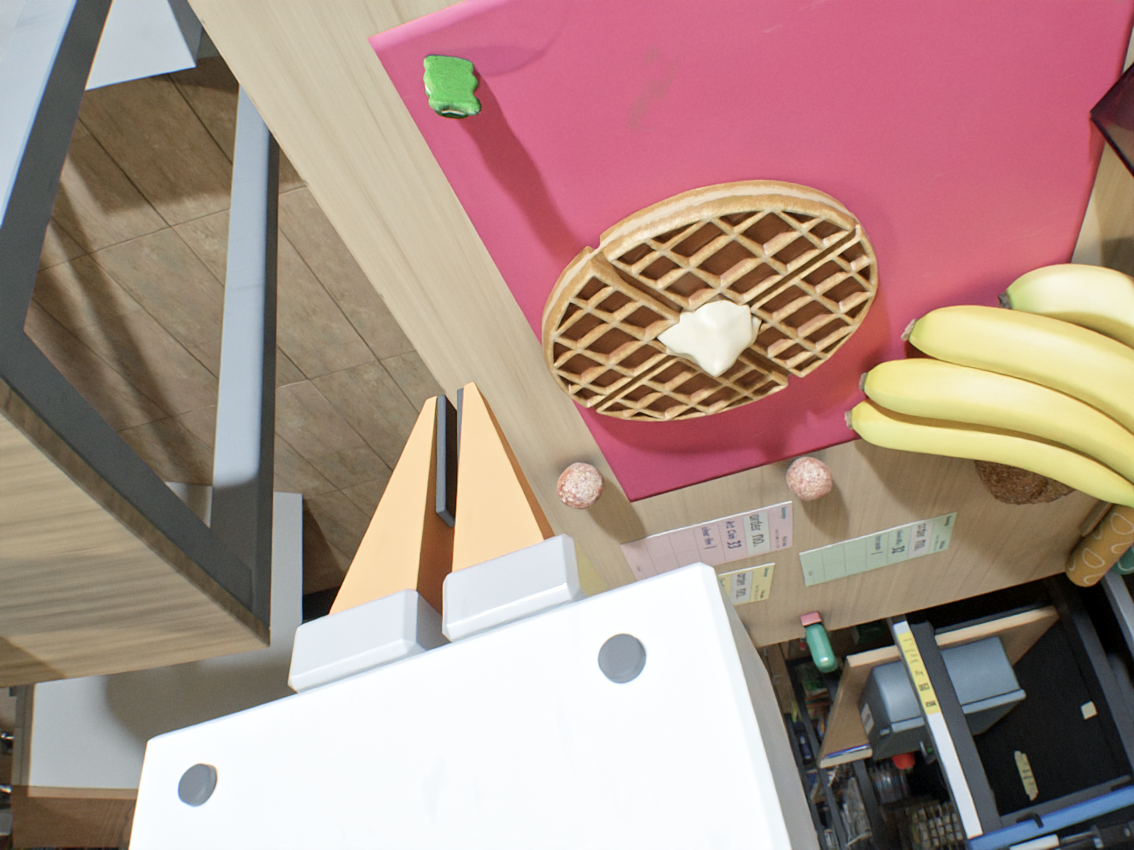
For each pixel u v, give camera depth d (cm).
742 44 31.6
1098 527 85.8
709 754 9.3
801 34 31.7
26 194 40.8
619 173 35.8
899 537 80.7
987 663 124.2
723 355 42.0
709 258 39.7
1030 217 43.2
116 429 193.4
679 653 10.2
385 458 225.0
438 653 11.6
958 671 124.6
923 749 137.5
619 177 36.0
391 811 10.3
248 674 199.7
